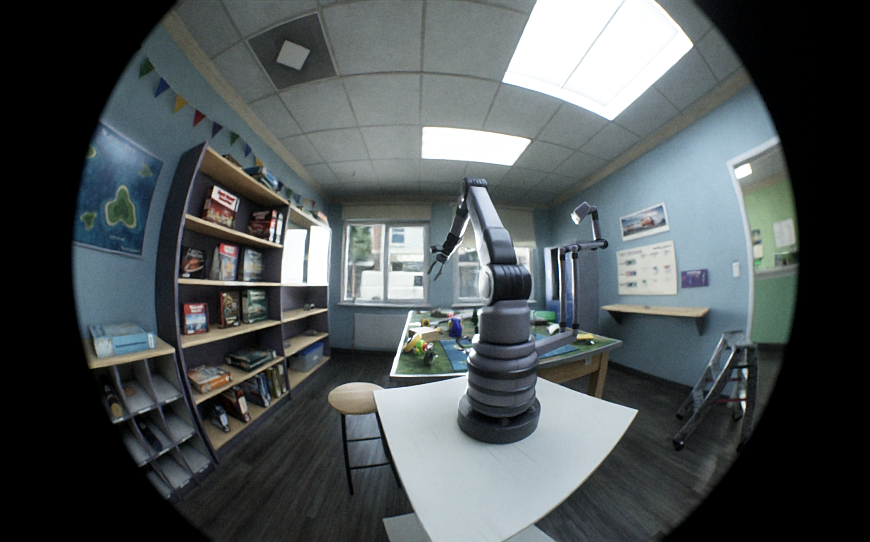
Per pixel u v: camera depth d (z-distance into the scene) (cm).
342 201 338.9
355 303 316.4
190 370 60.7
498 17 64.5
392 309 324.8
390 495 64.5
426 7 61.2
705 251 82.0
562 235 330.3
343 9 54.4
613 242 213.2
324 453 89.8
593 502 34.8
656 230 143.1
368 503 55.8
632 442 64.2
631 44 52.2
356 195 333.7
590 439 24.3
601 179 224.8
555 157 209.9
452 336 130.3
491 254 44.5
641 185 158.0
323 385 191.4
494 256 44.0
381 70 108.3
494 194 334.8
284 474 58.0
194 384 54.0
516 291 39.9
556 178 260.3
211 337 73.7
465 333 139.4
